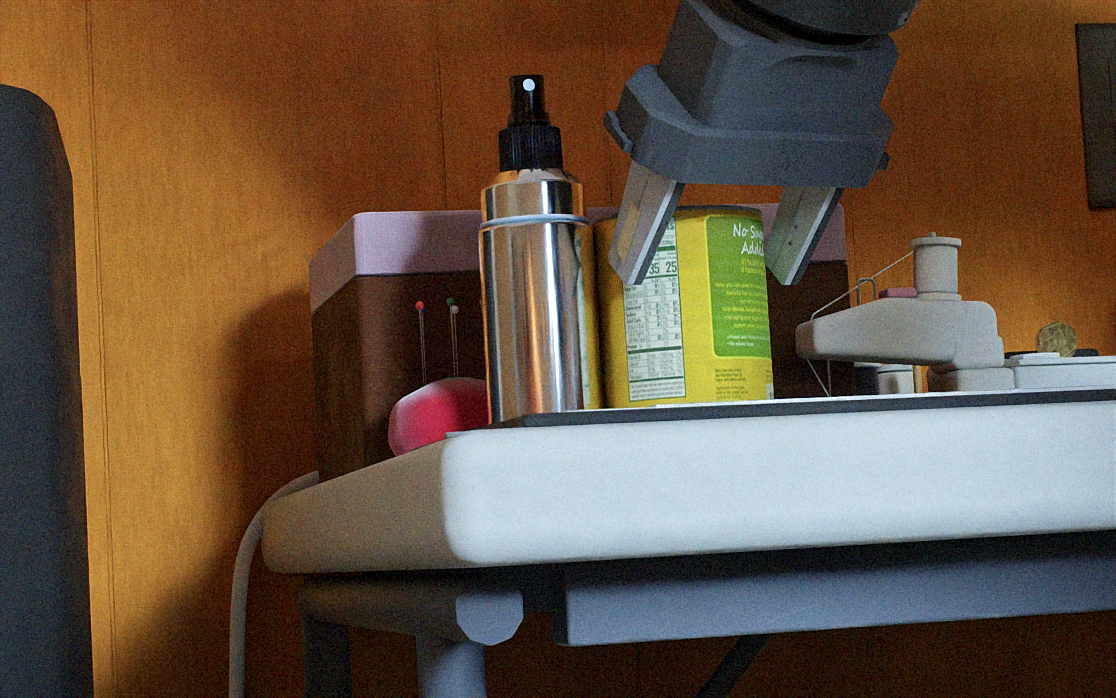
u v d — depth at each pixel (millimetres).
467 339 1103
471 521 703
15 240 1057
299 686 1301
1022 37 1435
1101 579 809
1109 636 1410
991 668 1391
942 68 1421
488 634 761
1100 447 749
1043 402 792
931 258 1119
